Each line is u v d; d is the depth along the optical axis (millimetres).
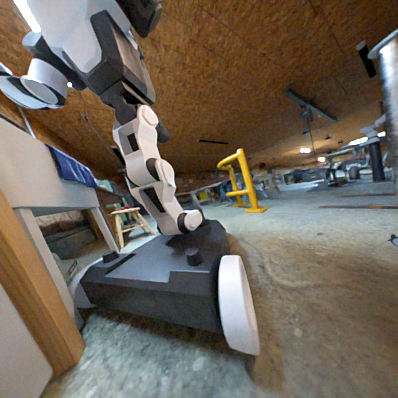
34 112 1466
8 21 801
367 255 384
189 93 1615
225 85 1599
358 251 410
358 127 4393
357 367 174
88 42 329
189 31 1016
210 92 1663
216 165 6095
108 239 717
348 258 387
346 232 547
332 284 309
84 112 1506
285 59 1407
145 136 424
